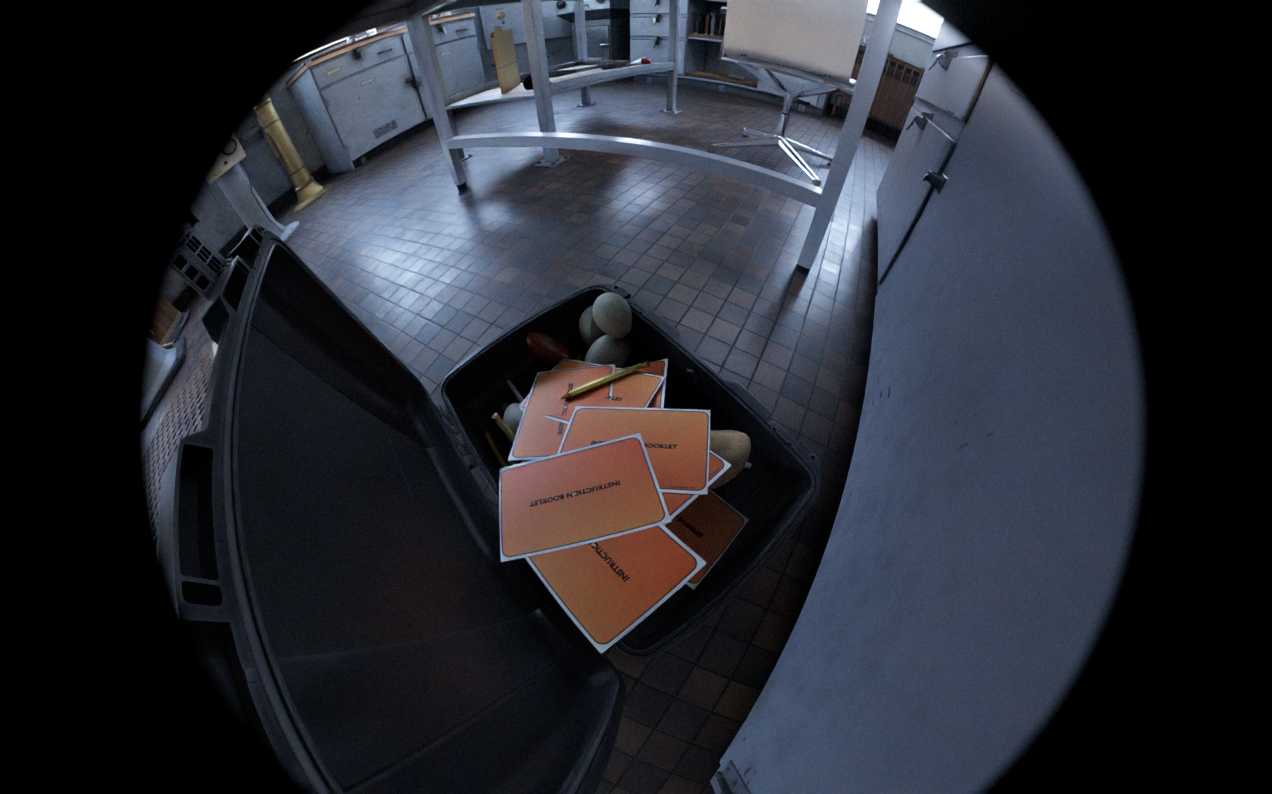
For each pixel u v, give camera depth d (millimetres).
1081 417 86
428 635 165
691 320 654
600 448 421
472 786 91
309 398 195
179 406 565
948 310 275
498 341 519
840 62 578
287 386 171
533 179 992
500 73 813
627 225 815
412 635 152
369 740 72
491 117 1651
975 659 98
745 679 377
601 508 362
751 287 706
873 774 103
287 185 1359
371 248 858
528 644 268
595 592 298
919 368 318
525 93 846
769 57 683
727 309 671
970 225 242
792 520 395
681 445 414
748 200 911
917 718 108
